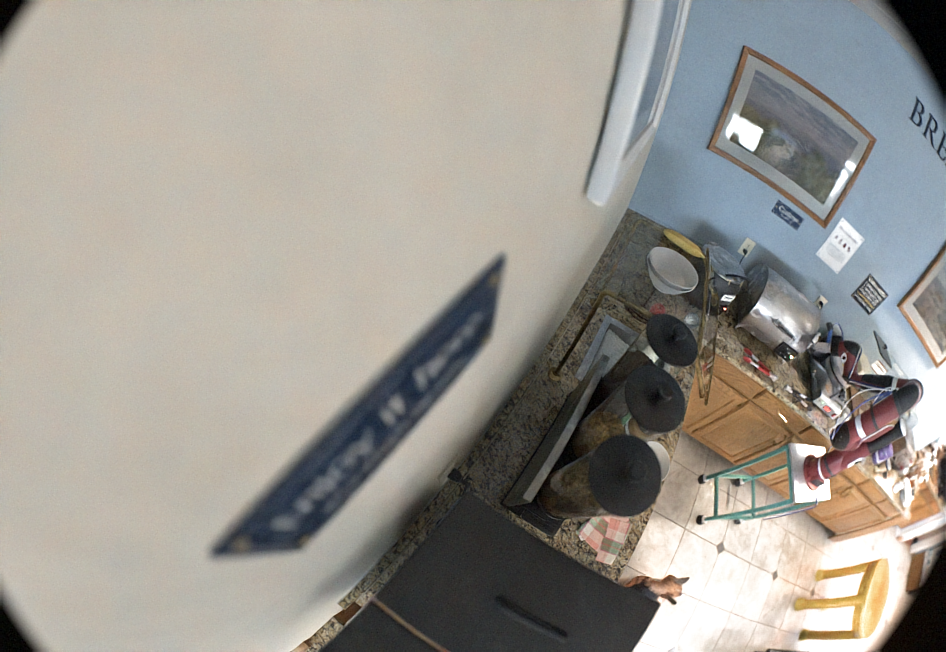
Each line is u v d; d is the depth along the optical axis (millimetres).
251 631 177
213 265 57
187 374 62
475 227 159
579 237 485
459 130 105
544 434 938
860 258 635
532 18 92
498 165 144
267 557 142
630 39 175
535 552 311
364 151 78
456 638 241
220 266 59
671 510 1429
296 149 60
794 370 1017
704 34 680
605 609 251
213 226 53
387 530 457
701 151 1100
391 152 86
